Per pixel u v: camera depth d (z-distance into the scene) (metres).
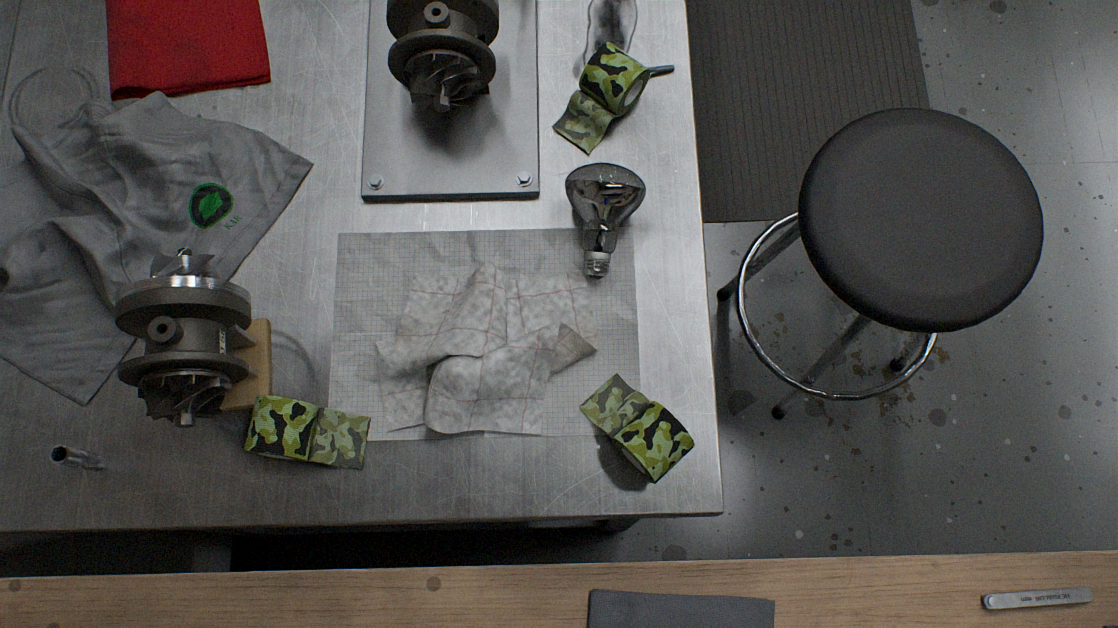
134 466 0.795
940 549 1.661
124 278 0.820
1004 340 1.780
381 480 0.791
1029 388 1.751
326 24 0.931
